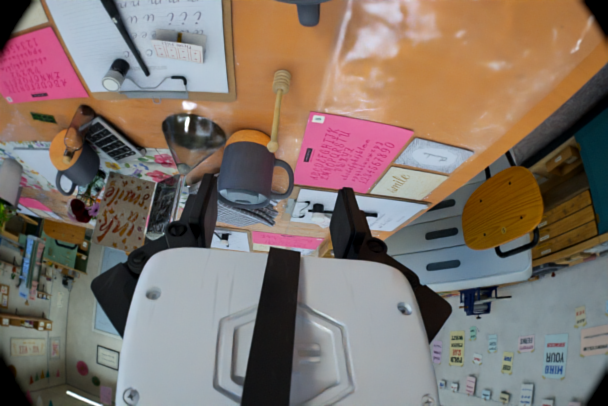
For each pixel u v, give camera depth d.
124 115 0.429
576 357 1.318
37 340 3.716
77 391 4.307
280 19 0.274
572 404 1.144
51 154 0.413
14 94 0.324
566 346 1.456
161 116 0.437
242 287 0.092
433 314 0.121
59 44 0.258
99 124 0.428
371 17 0.263
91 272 5.534
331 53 0.317
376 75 0.343
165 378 0.064
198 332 0.077
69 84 0.337
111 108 0.408
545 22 0.205
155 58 0.312
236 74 0.355
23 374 2.989
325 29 0.284
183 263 0.095
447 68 0.313
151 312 0.079
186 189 0.711
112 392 4.679
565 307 1.589
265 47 0.312
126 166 0.604
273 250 0.107
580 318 1.401
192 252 0.100
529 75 0.286
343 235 0.157
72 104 0.385
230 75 0.352
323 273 0.103
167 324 0.077
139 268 0.112
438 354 3.264
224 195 0.464
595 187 1.087
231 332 0.079
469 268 1.153
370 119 0.428
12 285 3.217
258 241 1.141
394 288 0.103
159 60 0.316
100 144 0.484
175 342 0.073
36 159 0.550
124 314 0.095
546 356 1.632
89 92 0.364
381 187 0.635
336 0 0.247
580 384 1.173
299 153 0.531
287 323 0.081
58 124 0.435
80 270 5.417
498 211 0.848
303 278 0.100
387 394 0.071
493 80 0.313
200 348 0.073
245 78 0.362
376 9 0.252
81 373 4.628
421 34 0.273
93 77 0.327
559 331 1.582
